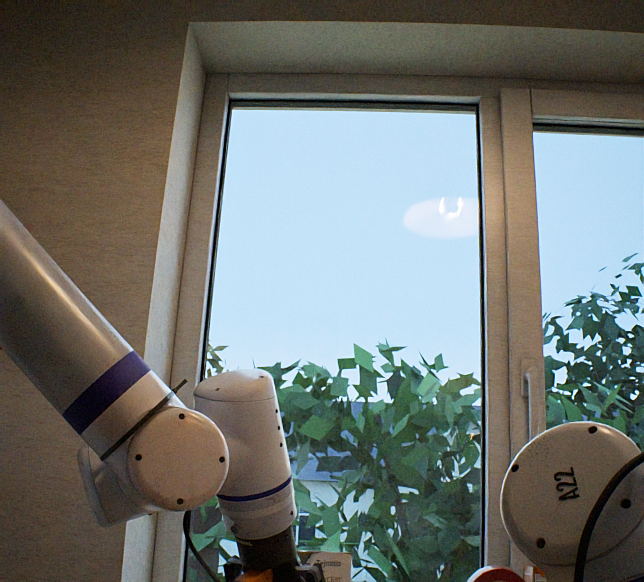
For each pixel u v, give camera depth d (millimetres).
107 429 701
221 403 870
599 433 460
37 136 1343
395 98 1537
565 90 1480
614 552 418
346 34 1420
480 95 1510
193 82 1460
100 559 1103
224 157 1529
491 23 1365
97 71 1380
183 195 1421
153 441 695
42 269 719
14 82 1385
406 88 1524
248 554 920
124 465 704
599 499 425
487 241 1410
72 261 1260
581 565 416
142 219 1277
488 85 1516
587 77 1498
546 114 1466
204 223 1454
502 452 1286
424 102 1544
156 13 1415
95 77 1376
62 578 1096
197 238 1445
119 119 1343
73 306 719
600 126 1489
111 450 702
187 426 710
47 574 1099
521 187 1417
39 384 712
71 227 1280
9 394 1192
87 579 1094
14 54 1407
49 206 1296
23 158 1330
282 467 909
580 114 1460
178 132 1365
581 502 439
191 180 1479
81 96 1364
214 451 712
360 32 1412
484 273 1408
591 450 456
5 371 1205
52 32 1417
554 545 432
